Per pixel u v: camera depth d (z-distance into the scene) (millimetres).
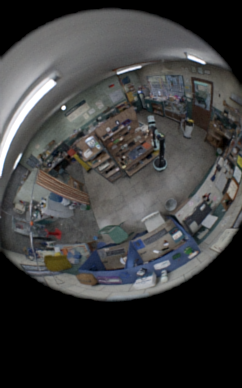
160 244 704
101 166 2250
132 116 1990
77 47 116
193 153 1930
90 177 3364
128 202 2144
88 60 296
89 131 4109
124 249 873
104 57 344
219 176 683
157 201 1797
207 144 1715
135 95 4049
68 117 3549
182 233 538
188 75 1154
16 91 106
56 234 2002
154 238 828
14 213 1427
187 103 2114
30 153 3541
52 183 1669
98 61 391
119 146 2428
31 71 90
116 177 2692
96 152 1761
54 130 3601
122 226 1753
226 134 779
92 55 244
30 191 1733
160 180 2097
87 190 3024
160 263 232
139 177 2468
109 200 2426
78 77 591
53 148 4111
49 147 3966
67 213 2293
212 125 1221
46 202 1892
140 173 2531
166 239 722
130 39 133
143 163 2505
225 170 620
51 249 1519
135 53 399
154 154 2497
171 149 2452
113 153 2501
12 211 1384
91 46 145
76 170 4064
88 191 2976
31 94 198
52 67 160
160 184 2031
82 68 396
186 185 1607
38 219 2059
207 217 457
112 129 1884
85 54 202
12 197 1842
